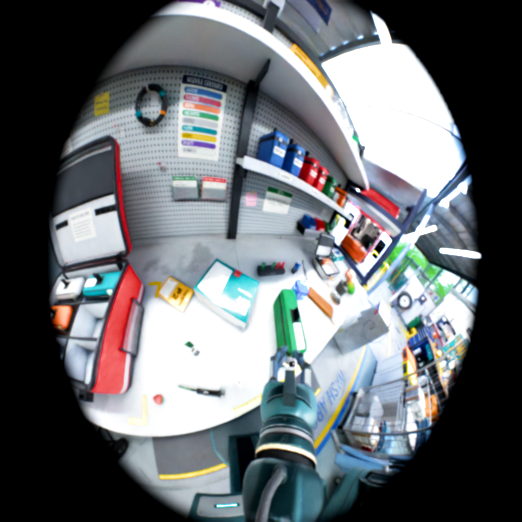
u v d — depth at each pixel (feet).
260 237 2.947
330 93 0.639
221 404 0.572
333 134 1.156
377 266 2.171
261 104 1.012
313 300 1.668
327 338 1.266
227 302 1.051
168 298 0.948
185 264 1.397
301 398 0.232
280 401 0.238
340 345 3.793
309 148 1.683
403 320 6.554
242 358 0.904
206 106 0.794
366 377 2.741
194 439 0.978
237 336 1.041
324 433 1.488
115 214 0.455
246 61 0.446
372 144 4.960
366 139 5.149
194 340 0.850
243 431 1.215
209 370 0.729
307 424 0.164
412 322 4.983
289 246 2.703
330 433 1.444
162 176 1.024
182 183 1.169
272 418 0.188
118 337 0.322
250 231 2.435
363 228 15.191
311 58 0.560
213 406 0.539
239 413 0.561
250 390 0.720
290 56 0.345
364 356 3.538
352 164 1.611
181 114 0.710
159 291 0.940
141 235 1.246
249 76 0.646
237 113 1.004
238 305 1.070
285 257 2.317
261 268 1.719
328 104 0.680
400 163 3.545
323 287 2.028
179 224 1.584
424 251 7.557
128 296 0.541
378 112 2.274
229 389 0.678
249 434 1.184
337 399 2.262
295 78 0.541
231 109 0.943
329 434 1.433
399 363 1.759
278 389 0.278
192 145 1.017
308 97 0.725
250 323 1.187
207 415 0.473
